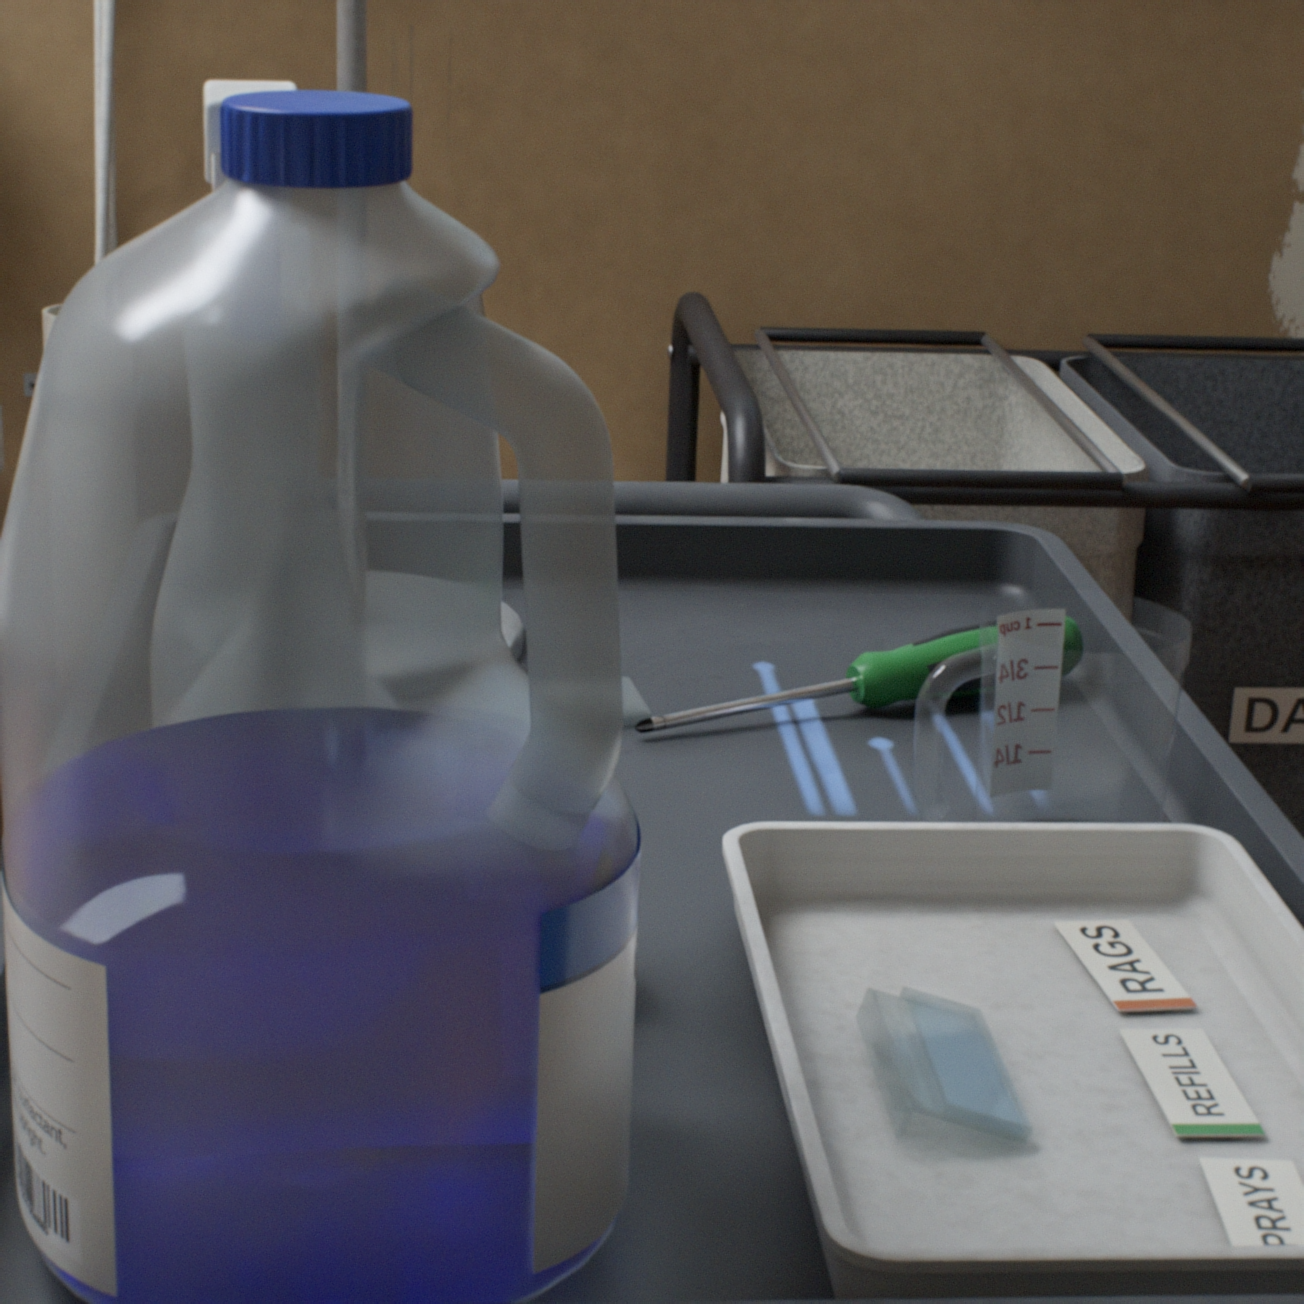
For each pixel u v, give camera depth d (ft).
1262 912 2.760
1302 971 2.631
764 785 3.281
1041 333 6.201
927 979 2.747
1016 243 6.127
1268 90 6.055
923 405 6.012
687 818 3.168
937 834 2.910
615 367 6.150
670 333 6.134
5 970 2.490
